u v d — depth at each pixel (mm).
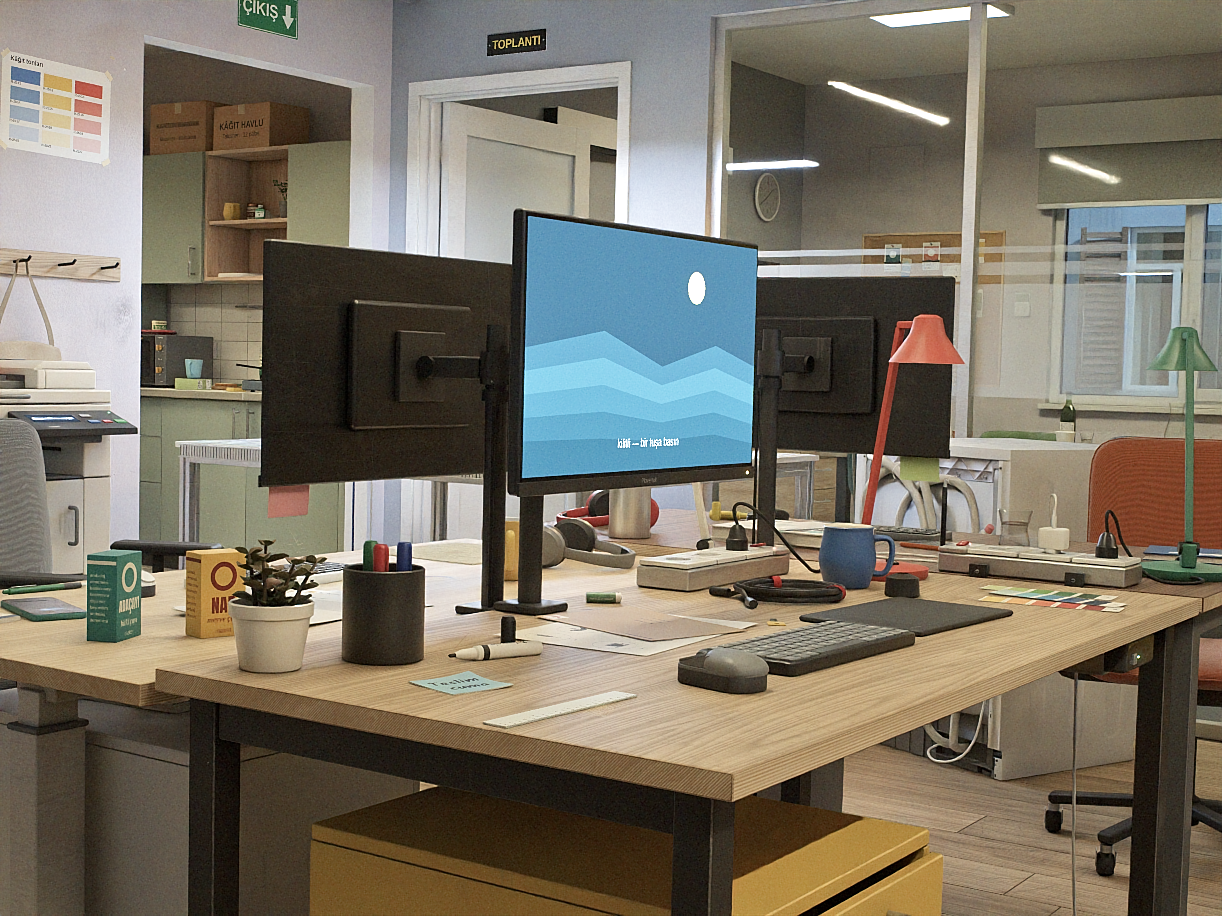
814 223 9546
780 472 5289
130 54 5603
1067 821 4020
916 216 9192
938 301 2972
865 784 4336
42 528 3500
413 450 2416
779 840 1719
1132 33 7876
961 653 1966
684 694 1678
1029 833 3907
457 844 1676
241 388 8062
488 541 2302
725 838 1412
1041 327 8813
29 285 5323
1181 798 2587
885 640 1959
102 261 5532
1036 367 8836
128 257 5642
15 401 4463
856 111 9375
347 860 1712
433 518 6359
